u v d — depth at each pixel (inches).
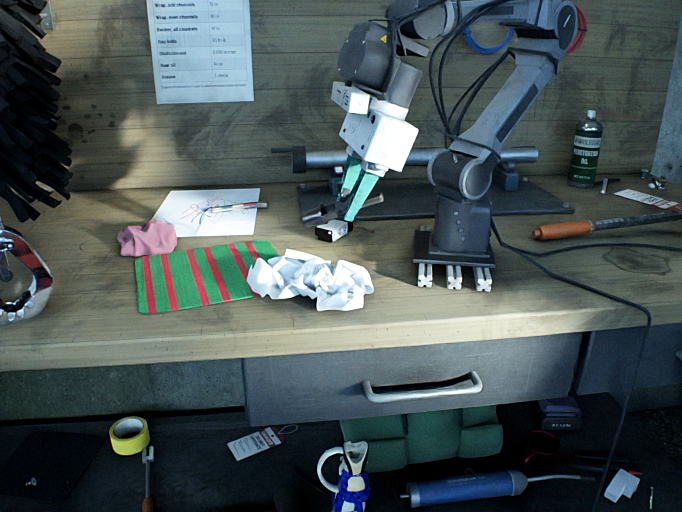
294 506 46.08
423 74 49.09
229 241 37.79
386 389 30.30
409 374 30.09
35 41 32.78
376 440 51.78
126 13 43.63
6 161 30.94
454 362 30.19
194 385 61.05
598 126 48.38
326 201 44.96
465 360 30.24
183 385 60.85
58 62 34.83
